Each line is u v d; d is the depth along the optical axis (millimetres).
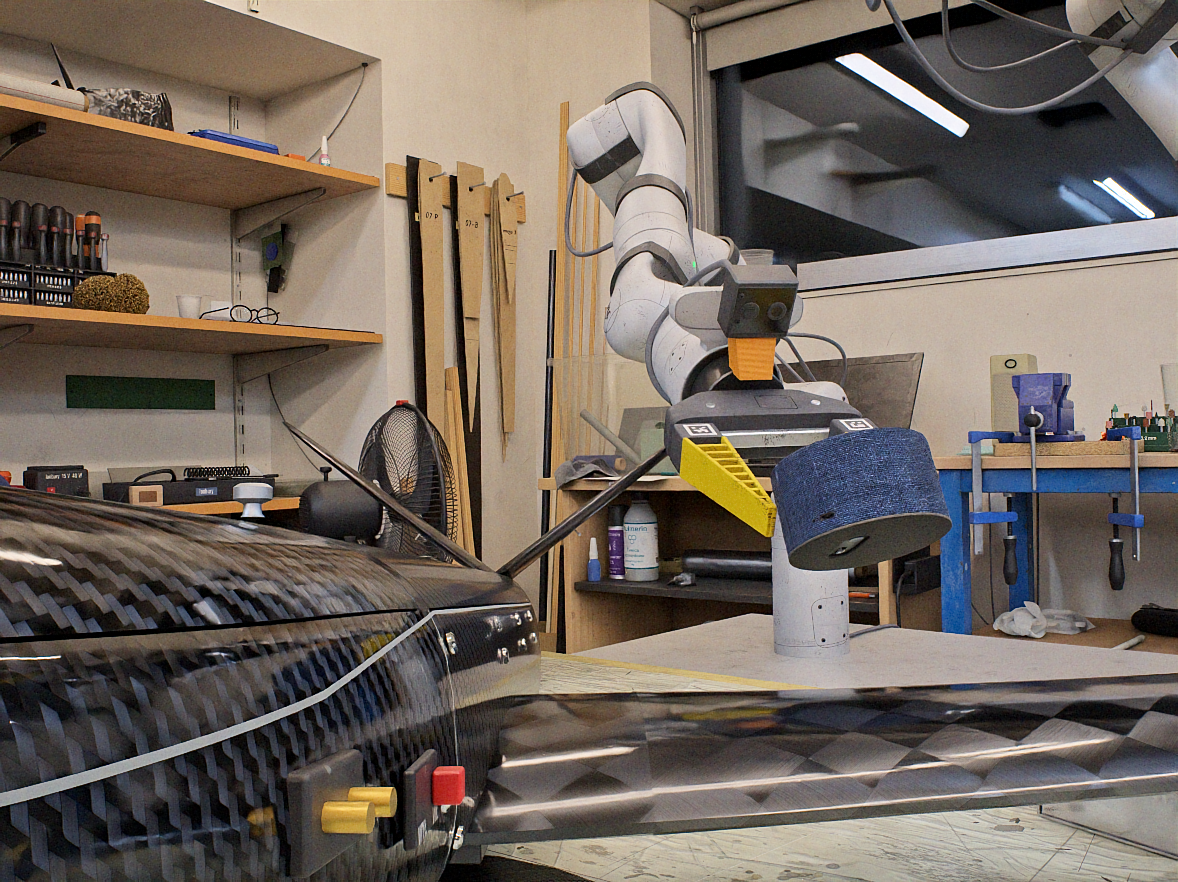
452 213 2777
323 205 2772
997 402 2082
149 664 118
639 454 2654
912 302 2383
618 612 2540
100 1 2230
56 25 2345
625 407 2863
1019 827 650
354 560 230
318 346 2622
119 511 153
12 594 104
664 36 2856
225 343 2525
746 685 1067
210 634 134
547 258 3021
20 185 2400
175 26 2381
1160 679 398
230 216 2830
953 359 2329
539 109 3033
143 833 109
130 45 2482
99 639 112
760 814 307
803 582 1302
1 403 2359
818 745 334
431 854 223
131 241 2611
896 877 585
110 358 2563
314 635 167
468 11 2878
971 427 2307
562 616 2458
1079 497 2173
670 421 675
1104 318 2140
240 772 130
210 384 2770
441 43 2796
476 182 2809
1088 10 900
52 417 2449
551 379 2964
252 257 2883
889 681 1162
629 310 869
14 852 91
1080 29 914
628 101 1093
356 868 167
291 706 147
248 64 2637
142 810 109
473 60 2889
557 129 2994
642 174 1011
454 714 251
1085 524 2166
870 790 313
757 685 1061
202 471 2408
